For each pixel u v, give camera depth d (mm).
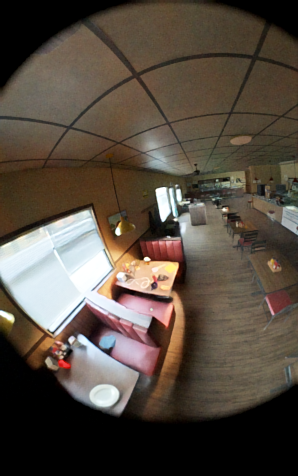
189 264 2871
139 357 548
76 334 507
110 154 1210
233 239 3556
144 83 331
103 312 803
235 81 308
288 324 543
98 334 751
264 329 716
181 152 1940
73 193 1140
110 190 1901
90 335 697
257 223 4167
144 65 216
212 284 2033
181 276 2075
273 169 5133
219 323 1148
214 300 1631
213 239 3896
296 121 475
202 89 420
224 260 2686
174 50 151
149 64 216
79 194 1241
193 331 1116
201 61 209
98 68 150
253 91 348
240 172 11387
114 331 872
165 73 286
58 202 912
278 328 597
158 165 2843
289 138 937
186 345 891
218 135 1220
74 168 1133
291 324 506
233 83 328
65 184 1010
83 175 1302
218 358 580
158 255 2548
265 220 4201
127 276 1769
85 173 1337
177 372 469
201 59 197
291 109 351
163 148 1552
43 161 570
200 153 2180
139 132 903
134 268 1995
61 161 795
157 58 188
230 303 1457
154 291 1404
